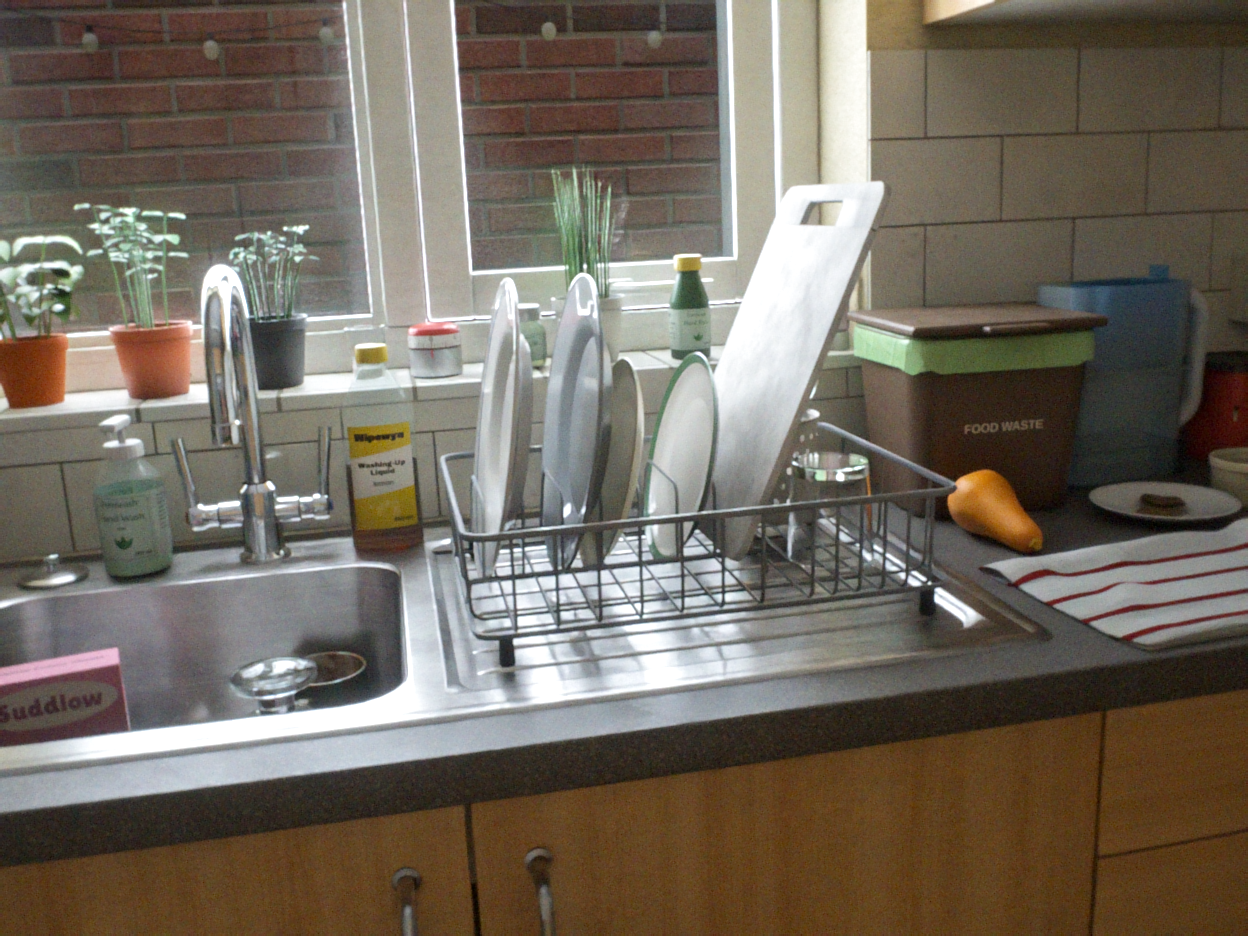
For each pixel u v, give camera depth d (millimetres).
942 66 1355
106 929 772
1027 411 1229
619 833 836
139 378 1290
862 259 940
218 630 1170
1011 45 1375
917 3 1341
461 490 1343
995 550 1138
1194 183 1454
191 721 1177
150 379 1291
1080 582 1020
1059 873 925
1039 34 1379
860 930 897
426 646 950
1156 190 1445
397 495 1214
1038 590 1005
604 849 836
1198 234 1470
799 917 883
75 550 1268
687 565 1150
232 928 790
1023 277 1432
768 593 1058
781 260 1106
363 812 758
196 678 1172
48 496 1250
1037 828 911
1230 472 1246
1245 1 1246
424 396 1311
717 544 1023
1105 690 859
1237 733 933
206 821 737
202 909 783
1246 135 1455
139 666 1159
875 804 875
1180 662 868
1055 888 928
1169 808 935
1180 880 953
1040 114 1392
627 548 1216
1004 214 1410
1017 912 925
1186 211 1460
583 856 834
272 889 790
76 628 1141
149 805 727
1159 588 994
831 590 1052
